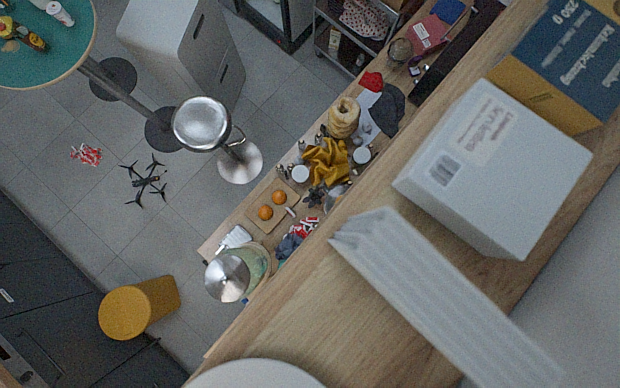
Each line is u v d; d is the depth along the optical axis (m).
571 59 0.314
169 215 2.067
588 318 0.247
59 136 2.153
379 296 0.319
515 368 0.157
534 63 0.313
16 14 1.081
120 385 1.418
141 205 2.077
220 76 1.803
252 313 0.316
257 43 2.275
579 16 0.322
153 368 1.656
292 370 0.288
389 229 0.168
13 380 1.093
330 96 2.210
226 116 1.337
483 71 0.360
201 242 2.039
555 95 0.317
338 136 1.181
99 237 2.042
